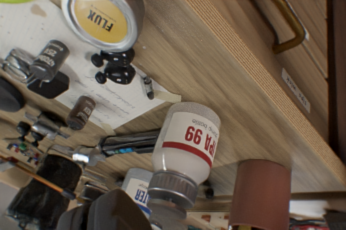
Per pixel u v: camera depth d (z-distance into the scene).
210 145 0.268
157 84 0.280
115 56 0.243
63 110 0.386
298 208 0.419
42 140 0.504
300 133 0.281
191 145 0.256
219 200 0.495
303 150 0.299
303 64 0.380
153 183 0.250
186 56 0.240
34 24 0.262
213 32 0.215
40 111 0.410
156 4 0.207
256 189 0.315
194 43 0.226
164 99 0.296
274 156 0.325
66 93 0.345
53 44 0.266
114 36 0.213
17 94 0.374
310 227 0.456
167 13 0.210
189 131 0.263
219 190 0.452
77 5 0.199
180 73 0.259
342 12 0.627
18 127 0.452
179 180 0.244
